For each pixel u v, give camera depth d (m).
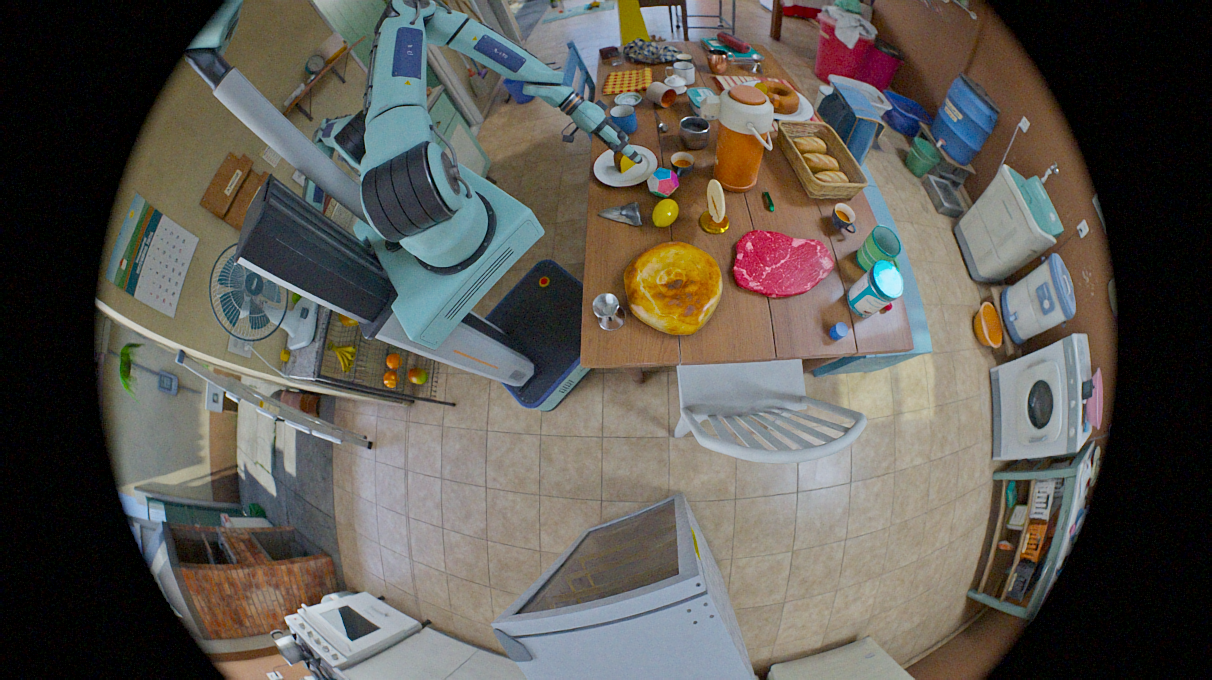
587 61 2.380
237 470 2.039
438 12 0.292
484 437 1.500
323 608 0.808
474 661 0.934
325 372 1.069
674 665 0.394
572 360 1.247
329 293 0.416
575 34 2.727
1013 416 0.666
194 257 0.367
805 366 1.112
